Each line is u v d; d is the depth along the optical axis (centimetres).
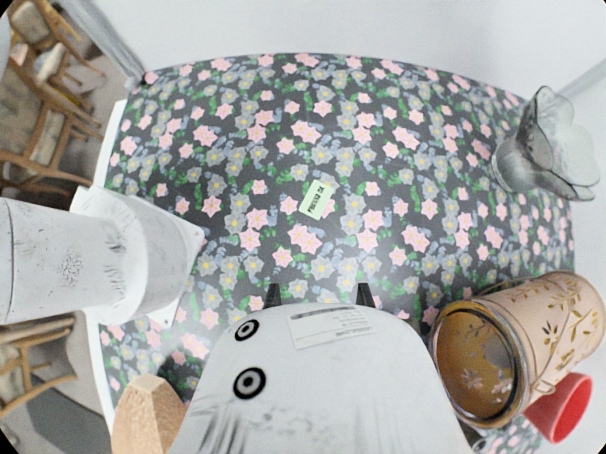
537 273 23.1
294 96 25.7
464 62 24.4
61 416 81.5
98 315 14.4
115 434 12.5
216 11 18.7
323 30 22.8
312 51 26.6
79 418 83.7
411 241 23.5
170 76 26.2
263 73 26.2
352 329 5.0
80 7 11.0
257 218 23.5
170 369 20.8
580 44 12.2
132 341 21.1
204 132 24.8
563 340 9.7
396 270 23.0
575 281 14.0
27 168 59.2
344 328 5.1
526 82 23.8
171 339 21.4
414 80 26.6
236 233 23.2
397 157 24.8
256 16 20.3
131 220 15.7
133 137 24.7
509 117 26.6
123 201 16.0
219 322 21.9
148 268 15.3
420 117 25.7
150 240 16.2
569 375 13.9
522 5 12.1
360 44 24.8
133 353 20.8
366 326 5.2
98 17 14.0
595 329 10.1
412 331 5.8
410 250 23.3
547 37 14.4
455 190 24.4
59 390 86.4
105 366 20.2
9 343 48.1
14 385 42.9
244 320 6.1
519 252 23.5
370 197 24.0
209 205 23.6
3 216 5.3
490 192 24.6
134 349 20.9
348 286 22.7
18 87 37.5
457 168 24.9
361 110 25.6
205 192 23.8
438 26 19.5
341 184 24.2
